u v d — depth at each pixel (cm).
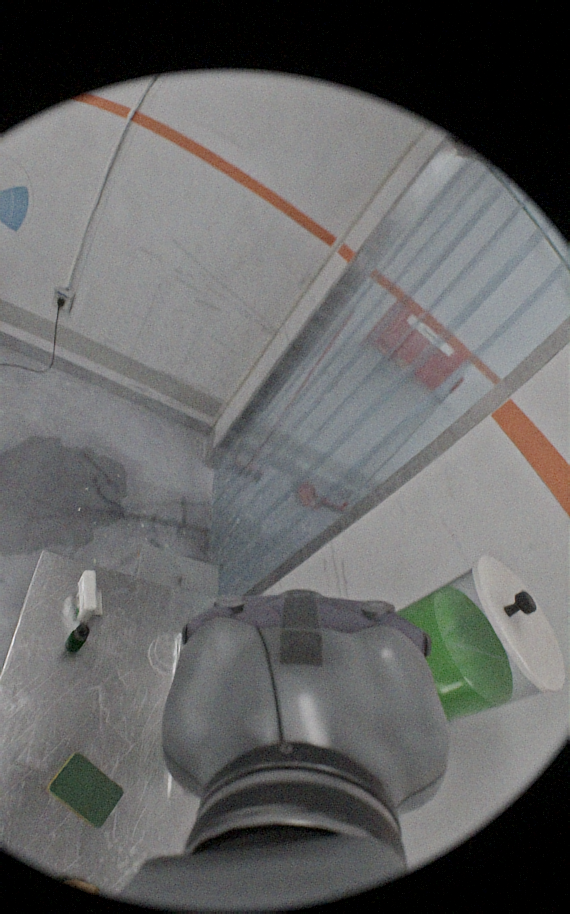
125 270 191.7
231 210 171.8
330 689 11.3
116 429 230.7
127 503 199.0
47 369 225.1
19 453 181.8
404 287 198.3
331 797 7.8
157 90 131.3
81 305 204.6
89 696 58.5
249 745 10.6
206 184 163.1
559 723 46.8
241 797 8.2
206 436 274.9
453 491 81.6
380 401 254.7
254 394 216.7
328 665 12.1
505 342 219.8
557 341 67.7
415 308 206.8
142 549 132.3
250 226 177.3
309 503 294.8
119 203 167.8
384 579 90.7
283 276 195.6
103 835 46.6
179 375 239.0
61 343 220.2
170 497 218.6
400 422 267.8
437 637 41.0
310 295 195.0
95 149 149.2
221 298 204.2
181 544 200.9
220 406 255.8
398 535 91.6
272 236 180.8
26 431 192.6
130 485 208.0
